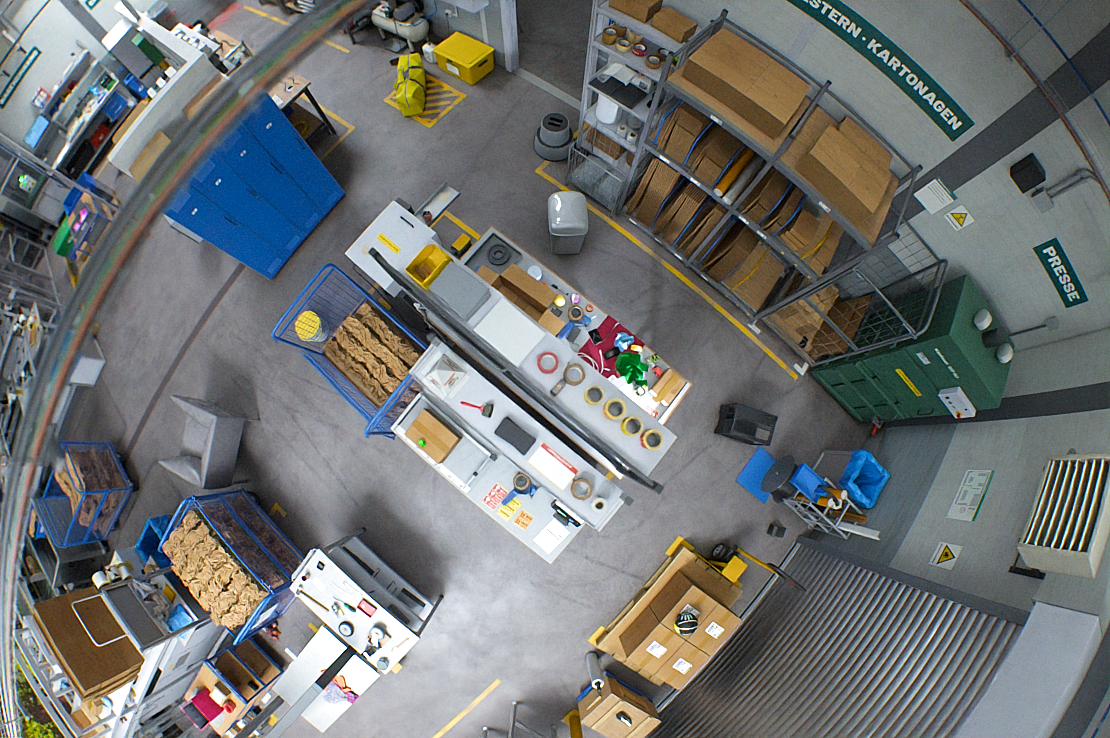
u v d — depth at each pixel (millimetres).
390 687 3497
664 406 3058
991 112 1304
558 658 3572
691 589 3133
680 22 2288
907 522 2596
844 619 2435
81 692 1172
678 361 3965
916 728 1227
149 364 3933
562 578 3688
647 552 3722
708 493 3797
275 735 2068
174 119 2235
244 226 3188
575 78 4420
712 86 2209
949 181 1925
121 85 4068
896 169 2240
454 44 4135
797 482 3024
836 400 3894
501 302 2433
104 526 3265
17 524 450
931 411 2665
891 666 1747
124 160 2042
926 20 1227
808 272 2825
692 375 3947
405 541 3723
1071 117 807
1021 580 1276
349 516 3747
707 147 2586
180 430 3832
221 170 2579
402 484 3797
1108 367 1165
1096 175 749
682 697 3302
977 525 1884
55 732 1361
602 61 3444
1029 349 2091
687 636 3073
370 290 4046
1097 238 1049
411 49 4414
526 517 2899
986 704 853
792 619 2952
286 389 3908
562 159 4230
